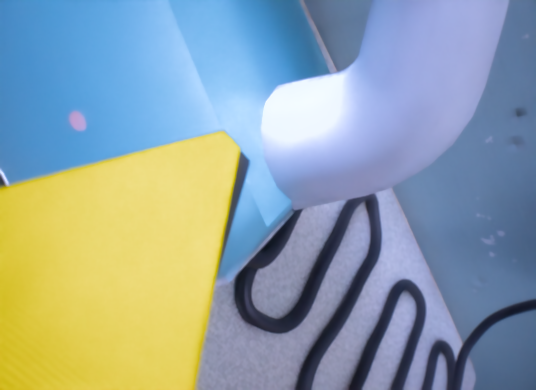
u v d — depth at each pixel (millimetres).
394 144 126
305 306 267
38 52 127
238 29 143
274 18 156
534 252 354
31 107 134
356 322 312
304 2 318
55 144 136
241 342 239
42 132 136
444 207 367
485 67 117
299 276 276
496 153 321
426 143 125
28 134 139
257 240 144
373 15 119
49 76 129
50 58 127
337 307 299
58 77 129
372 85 122
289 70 159
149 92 127
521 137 307
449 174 347
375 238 329
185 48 129
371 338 318
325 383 283
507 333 417
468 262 388
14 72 132
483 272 388
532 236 347
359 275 311
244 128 141
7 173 151
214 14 137
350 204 309
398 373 339
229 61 139
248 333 243
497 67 288
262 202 144
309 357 270
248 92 144
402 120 121
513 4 263
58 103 131
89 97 129
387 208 354
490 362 449
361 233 326
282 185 148
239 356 237
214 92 134
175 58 128
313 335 280
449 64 112
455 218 368
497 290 392
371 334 323
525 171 319
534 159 311
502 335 421
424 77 114
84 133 132
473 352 451
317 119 135
